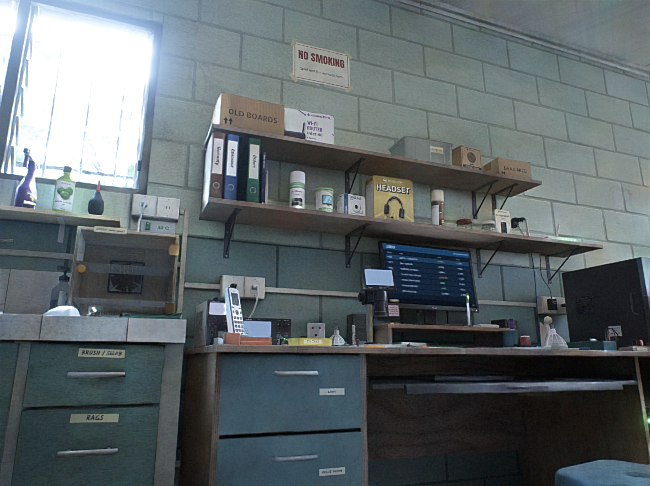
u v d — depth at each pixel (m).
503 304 2.452
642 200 3.050
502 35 2.925
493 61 2.846
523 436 2.257
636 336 2.069
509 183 2.441
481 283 2.444
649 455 1.718
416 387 1.414
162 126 2.025
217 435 1.213
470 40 2.815
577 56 3.144
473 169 2.305
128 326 1.273
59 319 1.219
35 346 1.201
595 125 3.050
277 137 1.962
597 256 2.791
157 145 1.999
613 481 1.088
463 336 2.332
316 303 2.097
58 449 1.170
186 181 2.011
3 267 1.700
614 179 2.999
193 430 1.507
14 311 1.670
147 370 1.281
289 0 2.410
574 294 2.377
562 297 2.623
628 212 2.979
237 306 1.456
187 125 2.066
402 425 2.058
